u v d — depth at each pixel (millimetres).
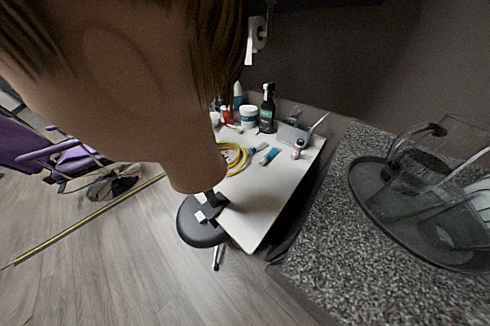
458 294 146
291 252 191
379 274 169
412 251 181
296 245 200
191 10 62
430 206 253
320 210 248
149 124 94
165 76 79
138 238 899
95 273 713
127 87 64
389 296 150
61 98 60
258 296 708
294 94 530
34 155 630
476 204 249
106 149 99
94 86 63
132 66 61
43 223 893
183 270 781
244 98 732
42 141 834
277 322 626
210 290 717
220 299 689
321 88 452
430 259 164
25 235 816
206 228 551
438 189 278
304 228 221
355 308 142
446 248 188
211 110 829
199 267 801
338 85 412
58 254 756
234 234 294
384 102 356
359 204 253
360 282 163
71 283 659
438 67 252
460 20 203
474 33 201
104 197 1112
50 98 59
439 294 147
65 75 54
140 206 1093
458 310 135
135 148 106
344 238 209
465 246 189
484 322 129
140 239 896
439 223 223
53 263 717
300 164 491
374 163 361
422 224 222
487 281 156
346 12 304
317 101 486
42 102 60
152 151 121
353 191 261
